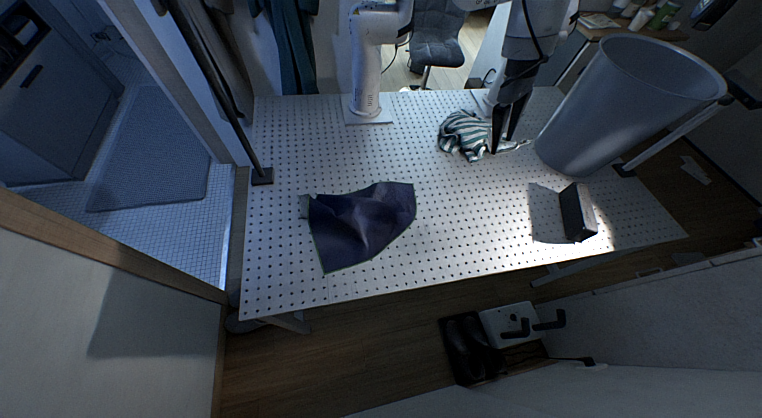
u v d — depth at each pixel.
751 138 1.886
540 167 0.862
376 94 0.844
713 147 2.078
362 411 1.044
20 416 0.430
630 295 0.841
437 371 1.156
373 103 0.865
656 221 0.790
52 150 1.323
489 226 0.719
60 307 0.513
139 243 1.319
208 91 1.169
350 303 1.270
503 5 1.748
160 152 1.623
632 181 0.872
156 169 1.551
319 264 0.614
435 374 1.149
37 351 0.466
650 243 0.745
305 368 1.112
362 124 0.879
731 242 1.718
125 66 2.030
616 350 0.911
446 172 0.808
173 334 0.825
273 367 1.102
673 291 0.729
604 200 0.814
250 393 1.048
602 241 0.731
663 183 1.951
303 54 1.020
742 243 1.723
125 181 1.486
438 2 1.729
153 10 0.887
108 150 1.569
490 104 0.987
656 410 0.533
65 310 0.521
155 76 1.107
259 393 1.051
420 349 1.195
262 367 1.098
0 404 0.409
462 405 0.808
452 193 0.767
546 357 1.182
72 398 0.511
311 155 0.788
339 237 0.652
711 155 2.095
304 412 1.035
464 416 0.706
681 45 1.652
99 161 1.548
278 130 0.829
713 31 1.607
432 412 0.810
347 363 1.137
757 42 1.768
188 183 1.523
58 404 0.486
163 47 0.987
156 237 1.344
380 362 1.152
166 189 1.490
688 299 0.699
